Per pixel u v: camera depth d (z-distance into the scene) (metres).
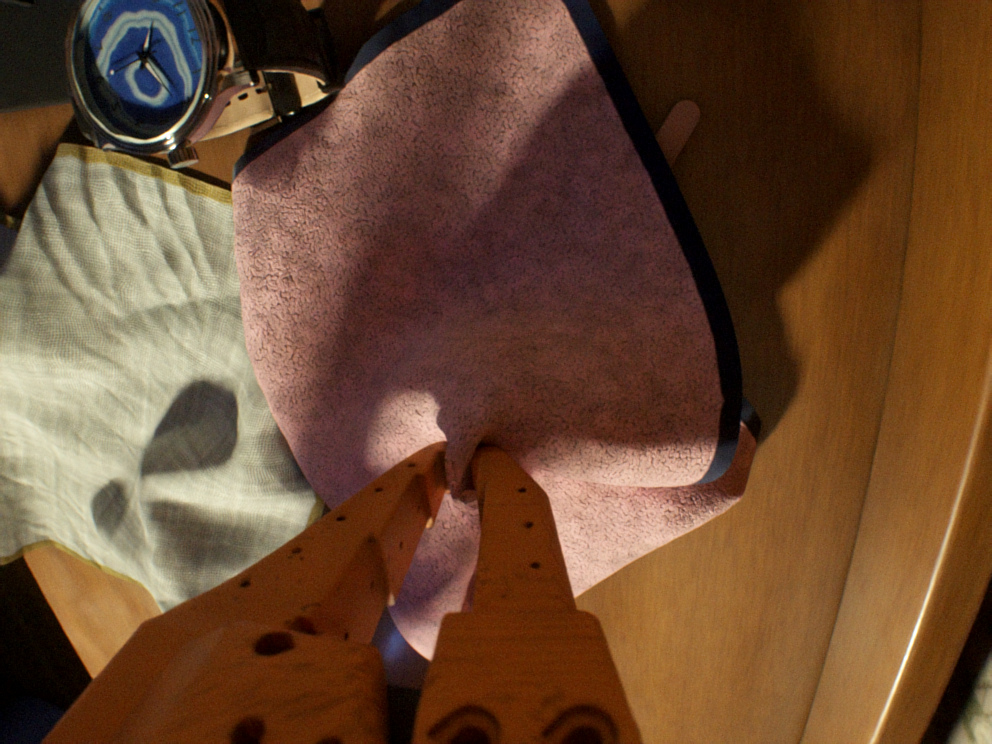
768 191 0.145
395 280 0.156
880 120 0.133
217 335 0.184
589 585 0.175
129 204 0.171
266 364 0.155
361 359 0.163
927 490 0.135
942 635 0.137
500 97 0.142
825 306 0.153
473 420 0.111
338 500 0.161
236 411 0.183
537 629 0.055
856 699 0.170
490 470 0.105
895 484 0.152
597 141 0.143
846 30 0.127
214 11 0.096
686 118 0.139
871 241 0.145
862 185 0.140
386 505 0.096
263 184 0.149
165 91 0.103
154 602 0.246
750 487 0.178
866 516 0.170
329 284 0.151
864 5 0.124
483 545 0.084
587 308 0.144
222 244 0.172
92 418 0.203
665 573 0.195
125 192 0.169
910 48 0.126
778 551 0.185
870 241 0.145
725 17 0.131
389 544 0.092
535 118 0.143
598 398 0.121
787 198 0.145
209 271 0.176
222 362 0.186
